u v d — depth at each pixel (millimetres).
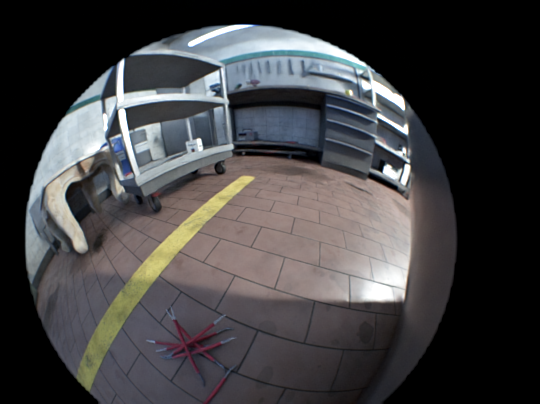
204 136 1774
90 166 354
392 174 775
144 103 216
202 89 1149
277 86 628
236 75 887
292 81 756
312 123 1161
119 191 705
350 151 817
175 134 1692
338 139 806
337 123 690
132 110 217
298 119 1209
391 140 576
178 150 1933
